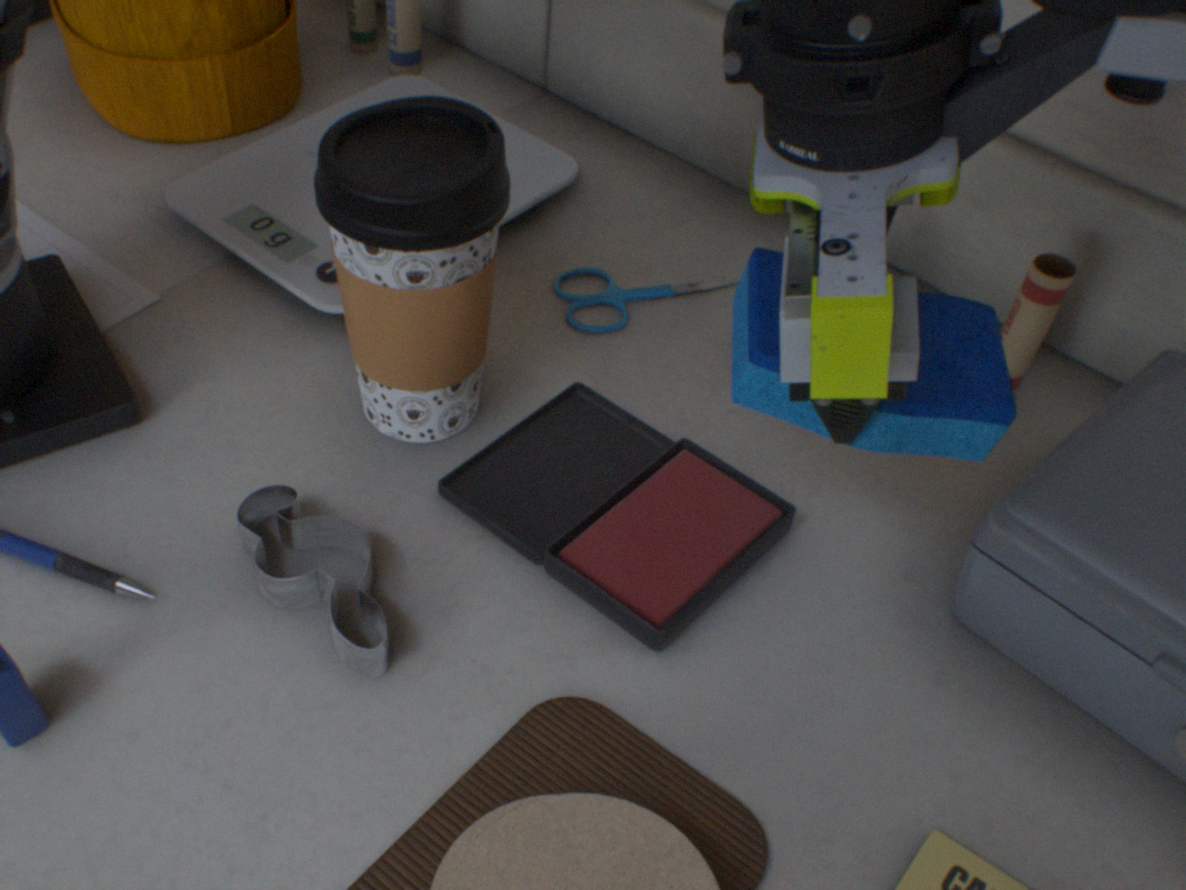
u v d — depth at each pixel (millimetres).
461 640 534
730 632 544
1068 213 629
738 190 774
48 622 530
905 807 491
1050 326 675
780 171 357
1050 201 632
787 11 323
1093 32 320
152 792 479
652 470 593
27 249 698
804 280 339
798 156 354
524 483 594
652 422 631
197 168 761
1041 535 487
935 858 467
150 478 588
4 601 536
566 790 484
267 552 562
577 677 525
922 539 587
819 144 347
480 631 538
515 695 517
